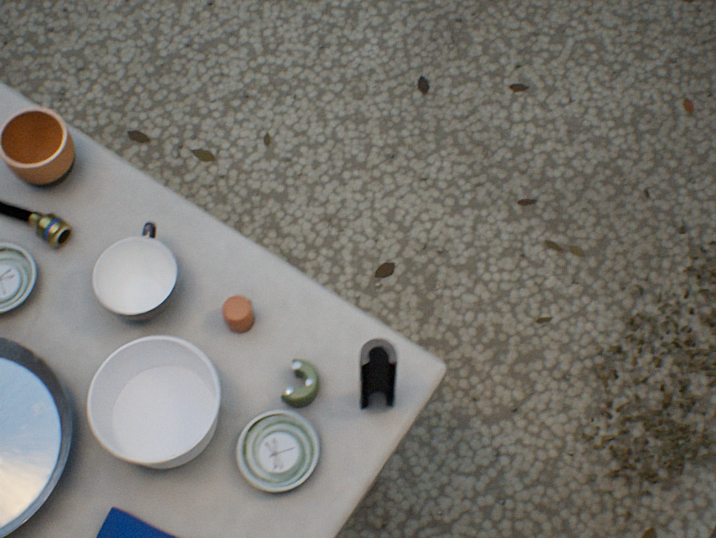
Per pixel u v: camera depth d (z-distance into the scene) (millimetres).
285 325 1316
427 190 2226
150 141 2275
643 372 2065
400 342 1307
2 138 1337
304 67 2351
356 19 2403
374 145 2270
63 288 1337
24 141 1385
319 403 1276
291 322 1318
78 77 2341
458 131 2284
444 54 2364
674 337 2094
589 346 2086
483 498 1967
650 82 2334
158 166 2250
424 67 2350
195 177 2239
